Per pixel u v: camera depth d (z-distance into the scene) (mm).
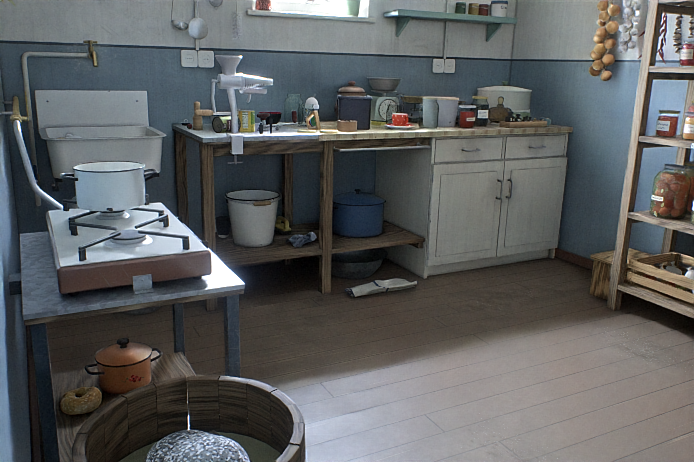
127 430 1196
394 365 2453
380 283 3295
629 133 3395
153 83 3144
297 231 3482
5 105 2870
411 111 3884
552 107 3868
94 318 2818
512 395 2251
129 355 1811
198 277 1471
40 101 2882
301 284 3324
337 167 3737
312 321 2851
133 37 3051
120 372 1786
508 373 2413
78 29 2933
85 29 2947
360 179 3830
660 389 2323
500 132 3428
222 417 1283
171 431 1268
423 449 1919
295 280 3383
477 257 3582
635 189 2933
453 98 3422
